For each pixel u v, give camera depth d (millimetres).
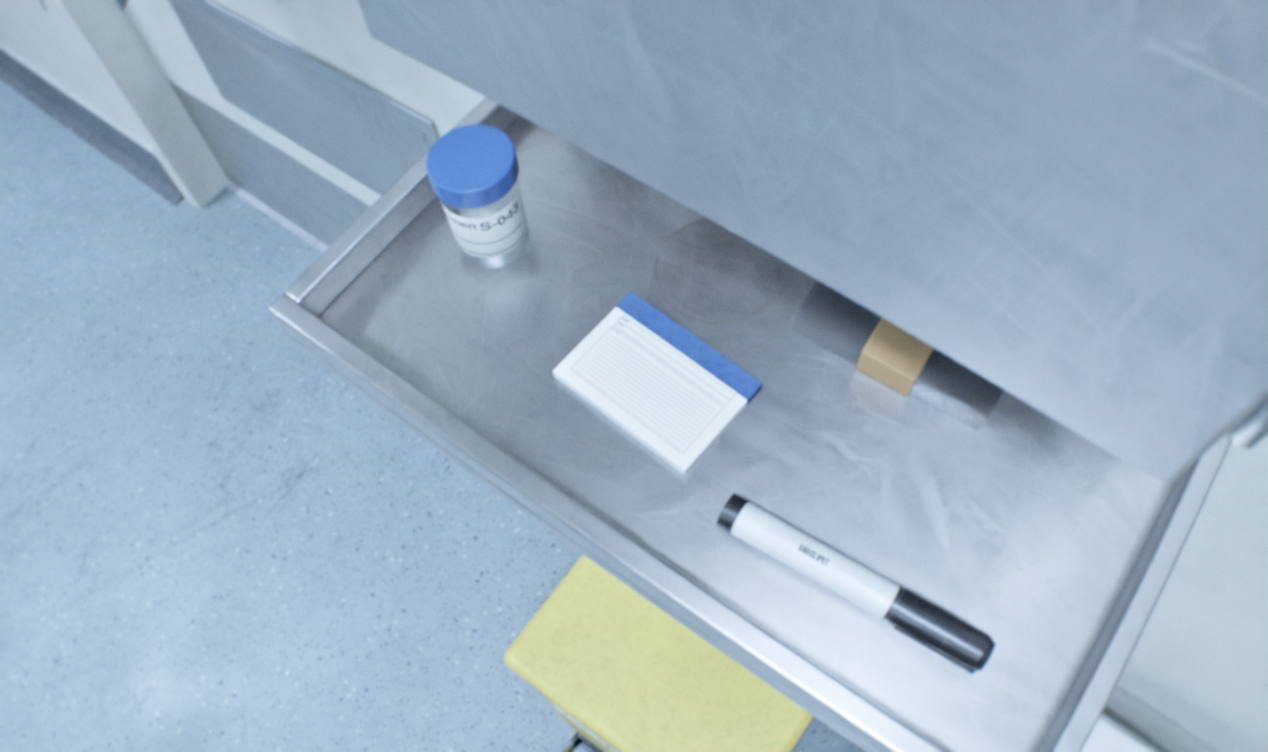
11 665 1293
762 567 440
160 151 1503
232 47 1125
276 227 1615
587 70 300
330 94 1052
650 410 470
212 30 1117
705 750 864
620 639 912
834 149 257
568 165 546
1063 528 442
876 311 305
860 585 417
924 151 236
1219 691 731
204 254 1597
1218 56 165
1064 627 421
